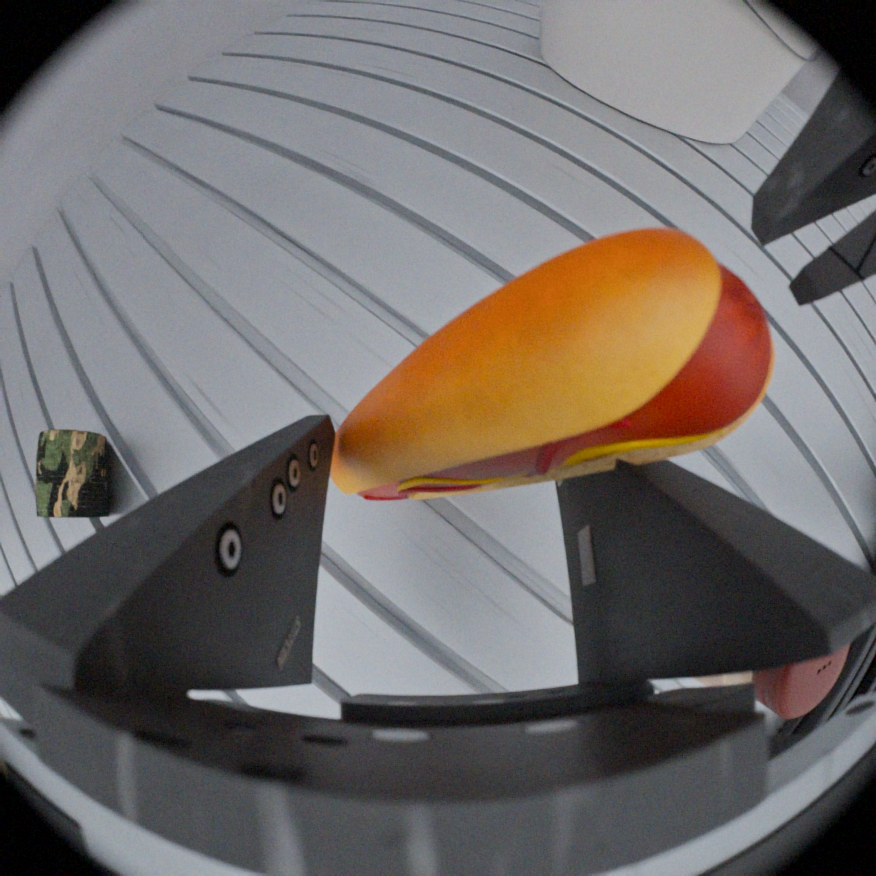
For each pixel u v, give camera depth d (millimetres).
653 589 54
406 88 229
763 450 174
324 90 224
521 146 205
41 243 234
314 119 219
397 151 208
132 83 258
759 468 173
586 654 78
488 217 198
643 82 168
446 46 228
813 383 176
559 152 210
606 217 195
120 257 214
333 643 174
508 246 195
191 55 295
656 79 159
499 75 219
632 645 58
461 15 241
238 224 208
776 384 178
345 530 181
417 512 180
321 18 254
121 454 195
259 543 60
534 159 203
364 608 176
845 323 180
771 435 175
